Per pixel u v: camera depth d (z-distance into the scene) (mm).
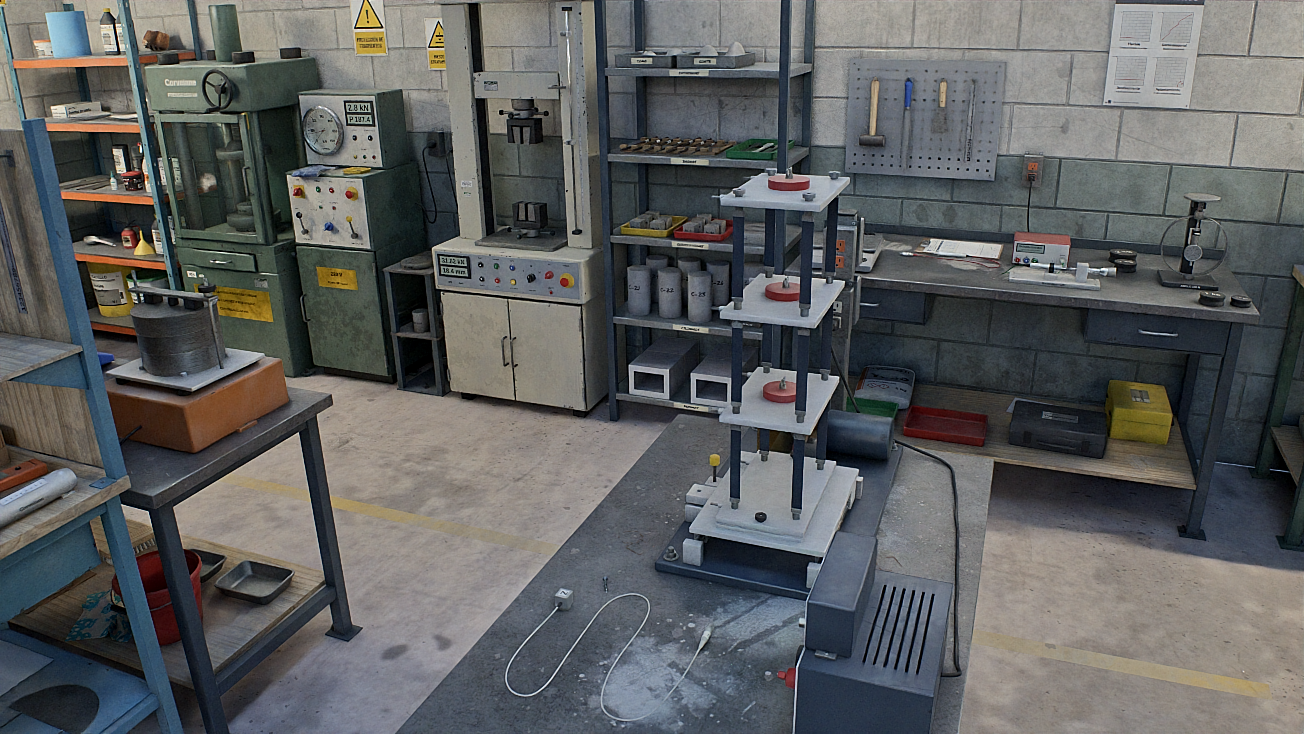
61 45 4752
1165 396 3563
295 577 2754
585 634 1613
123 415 2291
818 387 1823
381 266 4456
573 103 3909
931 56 3629
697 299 3922
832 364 2348
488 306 4200
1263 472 3600
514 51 4275
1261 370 3558
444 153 4583
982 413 3761
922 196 3824
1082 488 3569
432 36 4399
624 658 1552
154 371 2293
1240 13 3191
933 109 3693
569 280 3989
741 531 1743
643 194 4237
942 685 1471
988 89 3576
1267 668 2565
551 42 4197
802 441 1689
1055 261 3373
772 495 1832
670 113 4103
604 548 1869
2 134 1731
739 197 1570
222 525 3419
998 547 3201
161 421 2241
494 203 4367
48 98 5208
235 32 4477
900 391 3821
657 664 1536
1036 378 3900
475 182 4215
